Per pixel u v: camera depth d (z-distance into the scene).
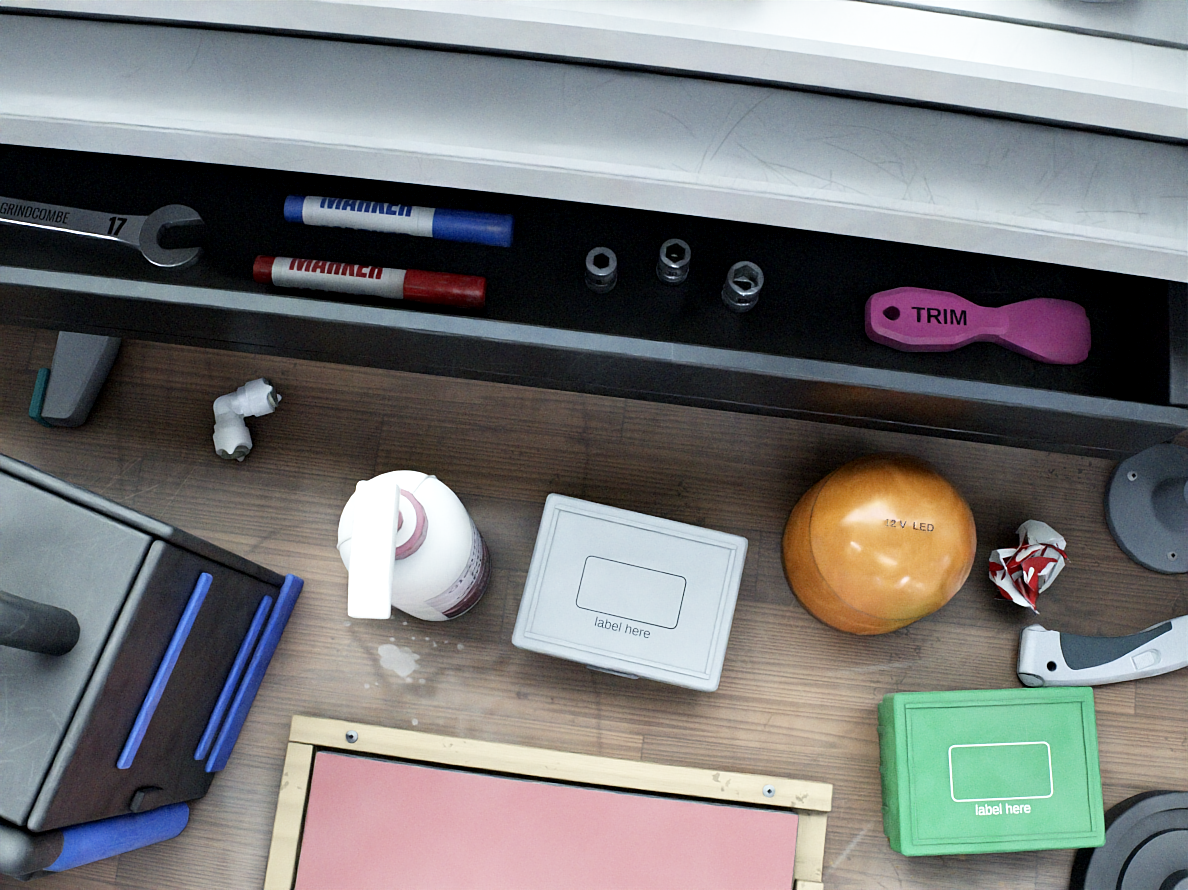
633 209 0.646
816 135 0.500
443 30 0.447
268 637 0.680
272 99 0.504
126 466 0.733
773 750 0.692
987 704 0.640
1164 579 0.718
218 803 0.682
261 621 0.655
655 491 0.731
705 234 0.643
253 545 0.721
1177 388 0.562
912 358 0.625
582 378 0.611
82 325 0.630
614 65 0.510
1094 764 0.633
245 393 0.723
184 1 0.445
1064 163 0.498
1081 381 0.623
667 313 0.631
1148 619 0.712
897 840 0.630
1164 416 0.558
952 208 0.493
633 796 0.663
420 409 0.744
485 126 0.501
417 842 0.656
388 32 0.453
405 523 0.536
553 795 0.663
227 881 0.671
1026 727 0.638
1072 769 0.632
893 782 0.641
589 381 0.614
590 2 0.431
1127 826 0.660
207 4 0.446
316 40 0.511
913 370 0.624
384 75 0.507
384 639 0.708
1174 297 0.574
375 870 0.652
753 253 0.640
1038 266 0.639
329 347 0.613
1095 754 0.634
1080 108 0.439
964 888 0.672
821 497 0.647
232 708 0.667
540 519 0.726
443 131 0.500
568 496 0.730
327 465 0.734
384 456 0.736
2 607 0.444
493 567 0.719
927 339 0.612
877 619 0.641
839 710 0.698
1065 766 0.633
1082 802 0.628
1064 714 0.640
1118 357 0.626
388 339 0.585
